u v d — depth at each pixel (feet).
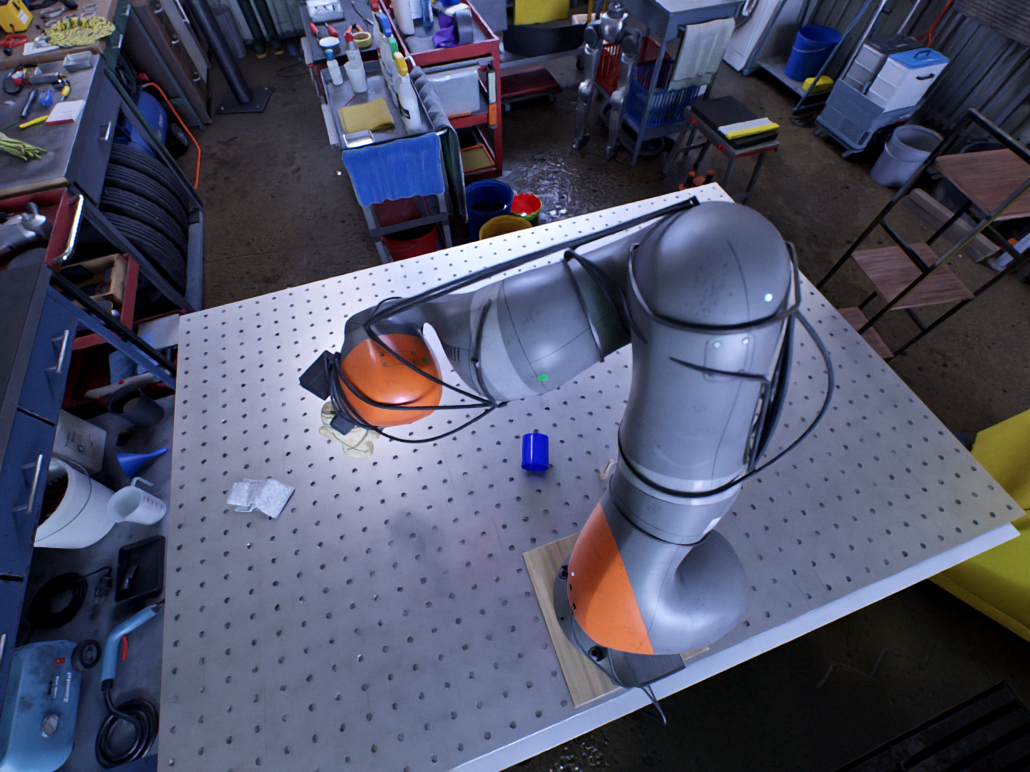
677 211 1.175
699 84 8.274
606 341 1.485
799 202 8.882
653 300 1.081
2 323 3.758
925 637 4.994
